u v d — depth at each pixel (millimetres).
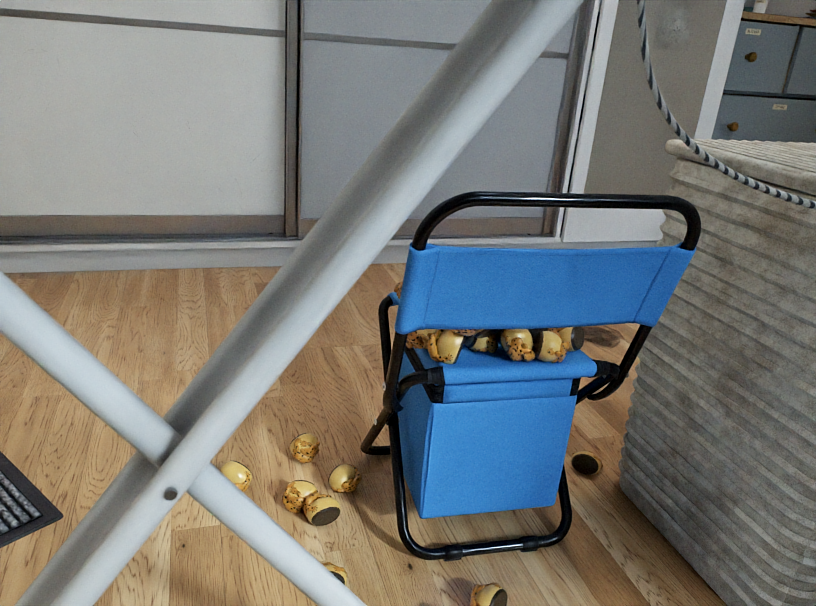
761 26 2401
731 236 844
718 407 895
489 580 922
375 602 871
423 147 377
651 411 1034
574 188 2195
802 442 770
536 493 977
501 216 2211
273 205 2016
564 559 971
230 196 1969
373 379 1431
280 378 1405
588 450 1239
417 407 936
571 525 1041
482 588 862
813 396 744
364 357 1524
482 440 914
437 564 942
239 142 1916
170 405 1275
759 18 2381
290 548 496
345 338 1611
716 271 874
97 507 473
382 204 381
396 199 379
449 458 914
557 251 735
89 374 397
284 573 500
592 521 1054
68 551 476
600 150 2164
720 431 895
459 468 925
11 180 1785
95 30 1707
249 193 1981
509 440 926
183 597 855
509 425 915
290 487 1022
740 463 864
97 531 473
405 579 912
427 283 734
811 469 762
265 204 2008
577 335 896
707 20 2094
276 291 444
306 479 1097
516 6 414
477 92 369
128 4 1706
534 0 369
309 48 1835
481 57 421
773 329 793
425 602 877
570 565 960
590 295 795
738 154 847
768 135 2597
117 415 410
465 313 776
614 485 1145
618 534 1030
